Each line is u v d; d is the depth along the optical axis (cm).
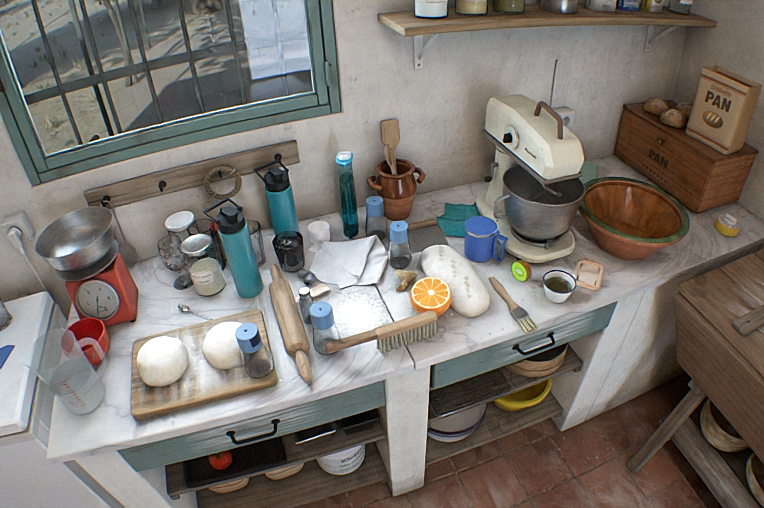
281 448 129.4
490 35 132.7
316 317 101.2
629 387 175.6
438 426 164.9
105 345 105.3
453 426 164.5
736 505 123.8
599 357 147.7
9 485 103.6
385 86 132.9
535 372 147.5
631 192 139.8
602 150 176.3
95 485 119.1
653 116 155.7
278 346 111.4
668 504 149.0
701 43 147.8
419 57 128.9
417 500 160.1
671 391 186.6
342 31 118.9
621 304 131.7
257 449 131.4
